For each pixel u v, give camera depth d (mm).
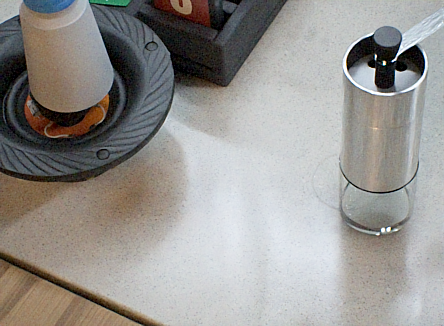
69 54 873
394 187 872
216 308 893
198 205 946
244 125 988
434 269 901
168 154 976
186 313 893
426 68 801
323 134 978
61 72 883
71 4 850
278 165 963
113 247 929
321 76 1012
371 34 820
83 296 920
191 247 925
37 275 935
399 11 1047
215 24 985
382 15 1046
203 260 918
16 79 962
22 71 969
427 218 926
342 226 927
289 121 987
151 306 898
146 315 894
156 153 977
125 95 946
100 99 917
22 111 949
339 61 1020
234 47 990
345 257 911
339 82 1007
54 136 929
